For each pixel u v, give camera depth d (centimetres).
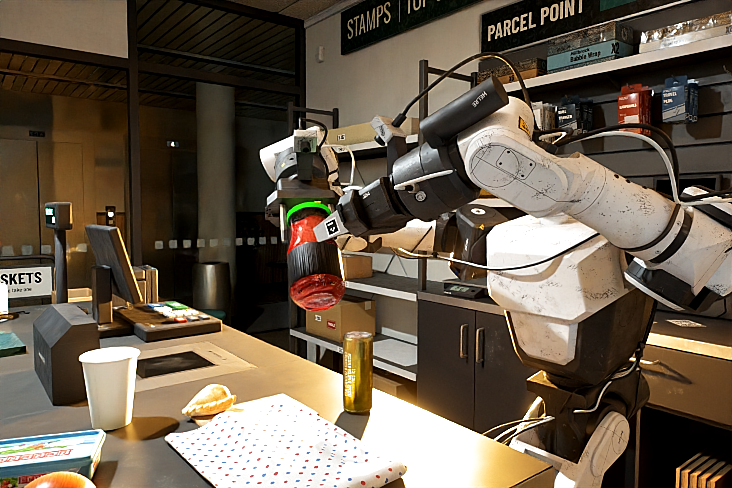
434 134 59.2
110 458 76.2
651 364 159.4
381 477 67.8
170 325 147.1
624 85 206.2
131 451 78.4
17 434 84.2
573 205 57.5
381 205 63.9
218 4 349.5
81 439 73.6
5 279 271.7
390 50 317.0
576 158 56.4
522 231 101.4
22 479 65.8
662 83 195.2
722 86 180.1
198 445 78.2
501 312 207.4
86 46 305.2
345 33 344.8
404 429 86.4
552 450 108.1
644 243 57.1
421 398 244.8
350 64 348.8
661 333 162.0
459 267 121.1
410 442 81.6
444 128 58.5
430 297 238.2
